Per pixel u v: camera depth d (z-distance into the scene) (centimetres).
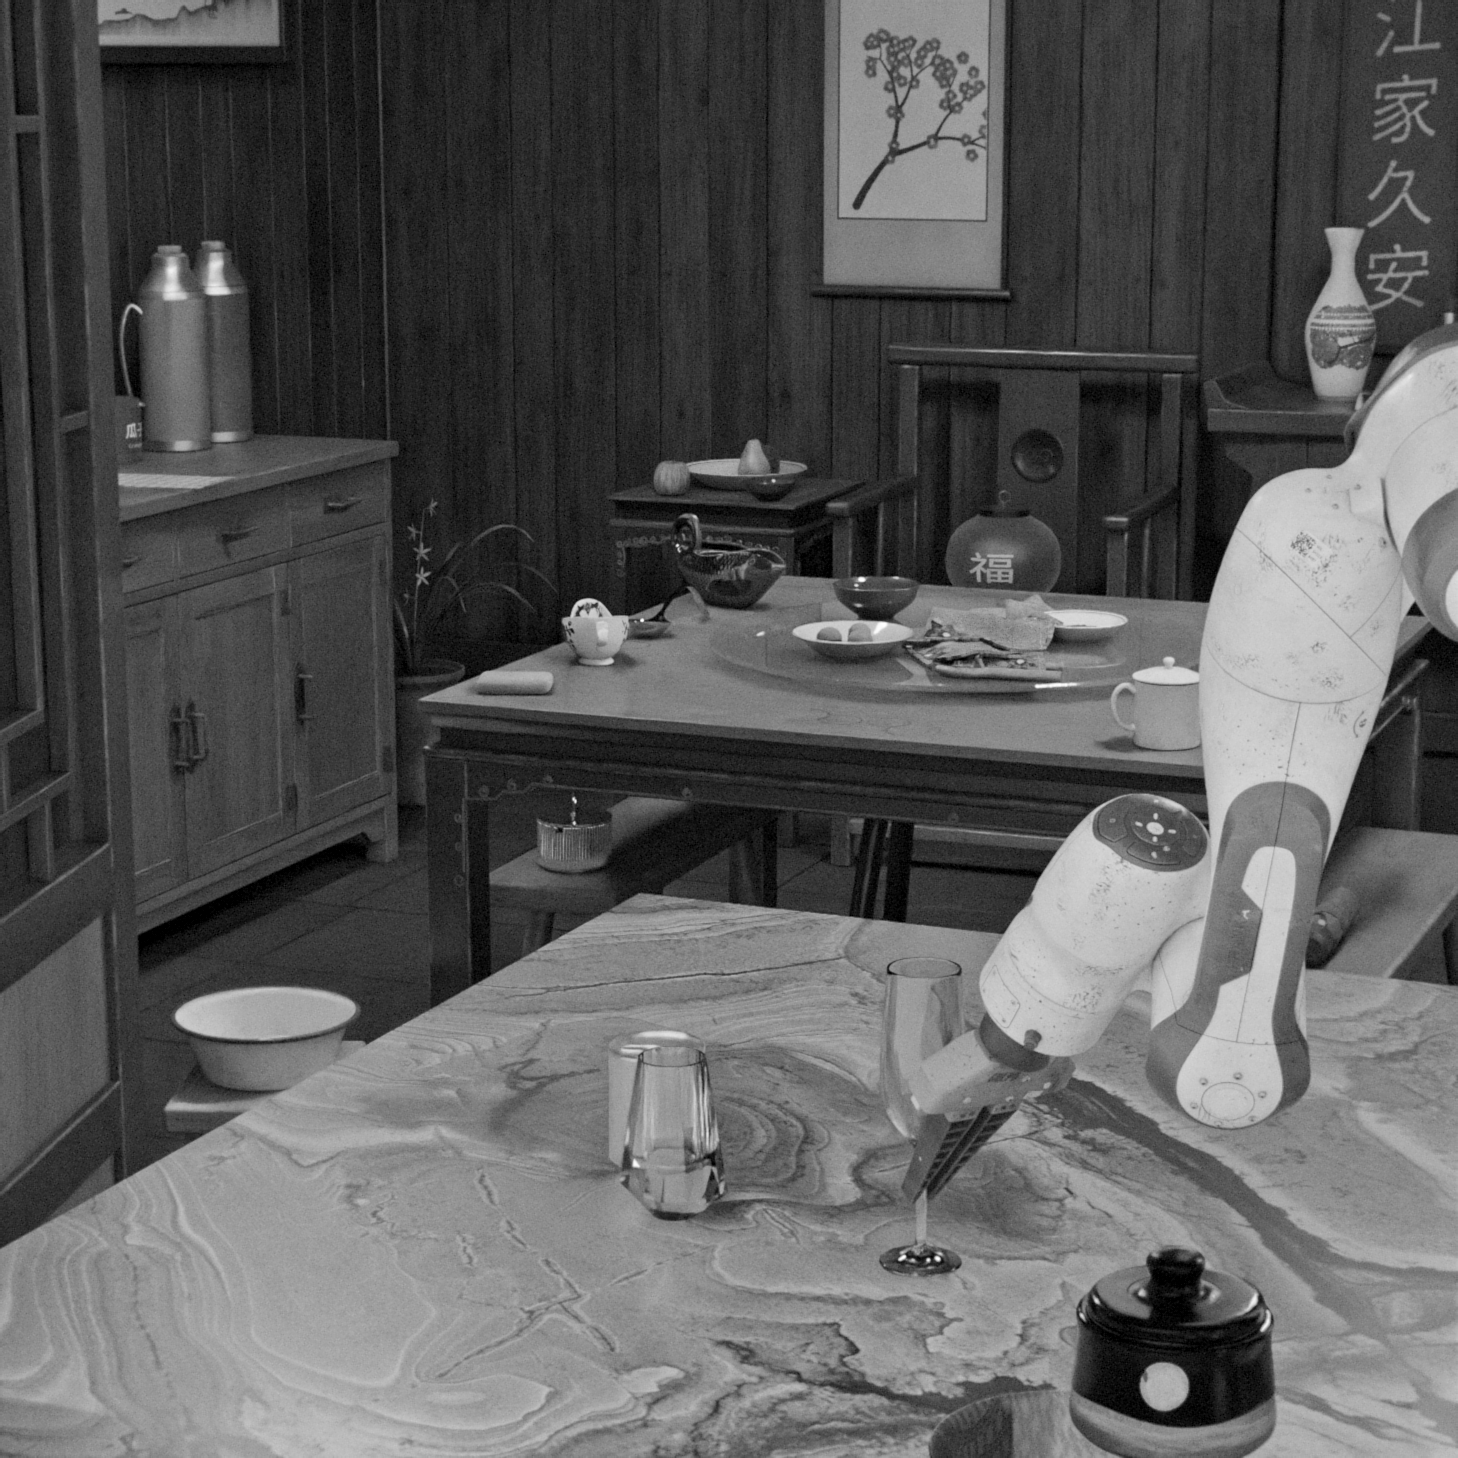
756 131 686.1
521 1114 254.0
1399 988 287.9
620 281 705.2
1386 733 486.3
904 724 410.1
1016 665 428.7
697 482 680.4
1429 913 436.3
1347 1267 221.8
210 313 626.8
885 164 675.5
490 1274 220.7
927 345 663.0
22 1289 218.3
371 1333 210.6
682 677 441.3
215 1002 431.7
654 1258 223.6
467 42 708.1
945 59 666.0
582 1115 253.7
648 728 413.7
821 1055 268.8
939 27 665.2
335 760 625.8
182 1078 512.6
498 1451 192.8
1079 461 672.8
